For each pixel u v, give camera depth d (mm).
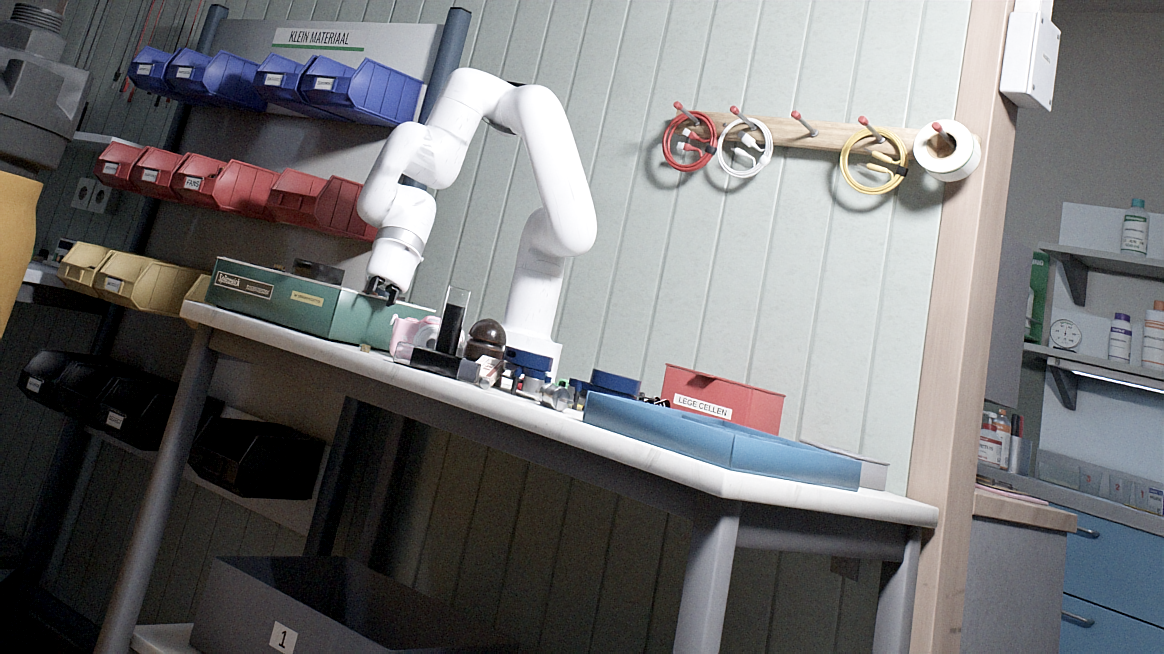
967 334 1722
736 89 2098
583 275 2168
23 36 2126
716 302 1978
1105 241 3910
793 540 1392
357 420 2262
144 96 3336
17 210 1981
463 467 2191
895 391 1750
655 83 2218
